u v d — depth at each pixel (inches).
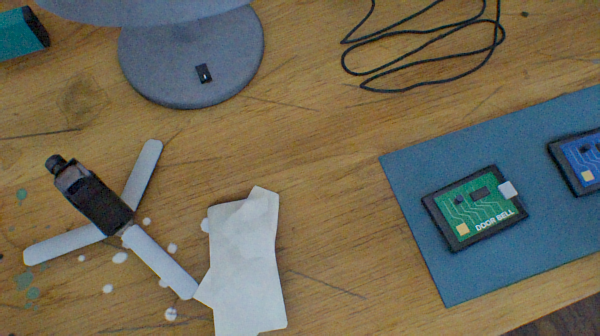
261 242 20.47
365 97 24.16
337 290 20.77
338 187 22.45
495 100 24.10
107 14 7.18
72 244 20.85
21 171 22.74
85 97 24.17
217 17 24.73
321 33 25.54
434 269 20.97
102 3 7.07
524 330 54.18
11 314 20.42
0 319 20.35
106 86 24.39
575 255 21.19
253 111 23.88
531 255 21.19
